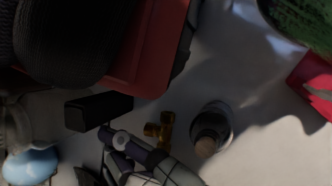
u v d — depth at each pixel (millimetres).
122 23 105
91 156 313
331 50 85
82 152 318
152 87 140
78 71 99
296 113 217
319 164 215
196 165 262
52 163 301
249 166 242
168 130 253
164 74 147
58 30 86
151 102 268
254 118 233
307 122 214
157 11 121
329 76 197
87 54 97
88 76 106
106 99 216
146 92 140
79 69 98
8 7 104
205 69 242
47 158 293
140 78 131
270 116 227
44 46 87
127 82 127
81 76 102
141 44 123
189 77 249
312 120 212
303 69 206
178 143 265
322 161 213
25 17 82
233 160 247
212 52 237
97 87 290
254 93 229
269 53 218
